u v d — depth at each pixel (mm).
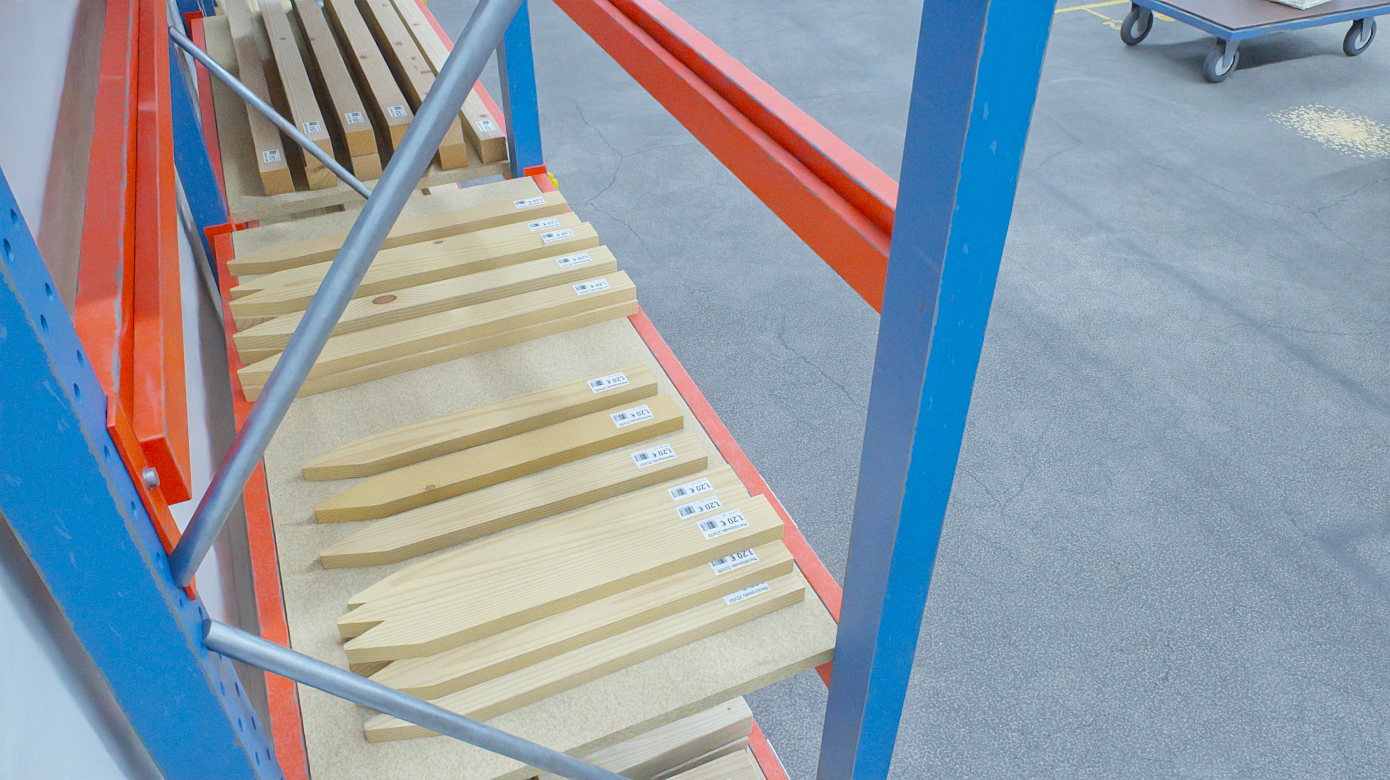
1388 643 1767
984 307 699
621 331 1442
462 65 473
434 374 1358
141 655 565
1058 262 2803
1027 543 1955
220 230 1656
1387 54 4188
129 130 854
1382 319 2590
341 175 1715
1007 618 1809
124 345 610
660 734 1354
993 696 1678
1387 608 1830
